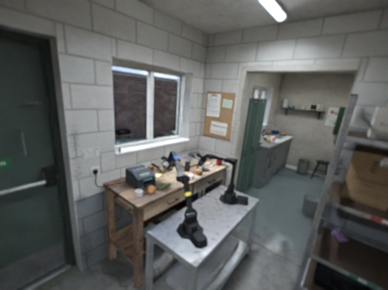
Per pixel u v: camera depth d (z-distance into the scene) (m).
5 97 1.373
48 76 1.483
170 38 2.102
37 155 1.597
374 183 1.427
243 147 3.180
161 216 2.431
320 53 1.839
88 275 1.913
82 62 1.514
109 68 1.682
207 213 1.791
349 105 1.287
